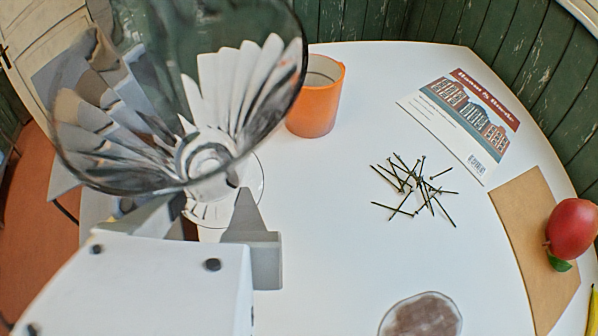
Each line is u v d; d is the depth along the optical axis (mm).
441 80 459
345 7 773
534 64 387
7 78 947
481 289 236
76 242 933
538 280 221
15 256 759
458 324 214
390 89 432
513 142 377
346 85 432
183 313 51
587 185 277
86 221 564
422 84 449
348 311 237
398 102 408
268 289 103
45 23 476
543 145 380
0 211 911
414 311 231
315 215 299
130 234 92
